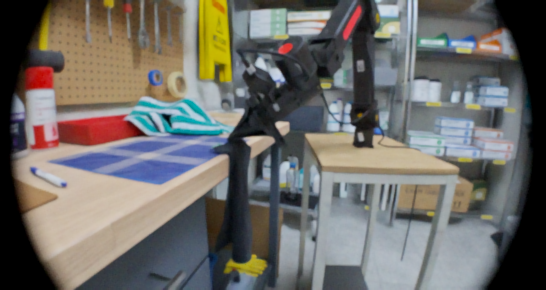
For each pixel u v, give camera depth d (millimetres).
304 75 378
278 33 1721
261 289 944
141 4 744
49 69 405
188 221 362
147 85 873
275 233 1067
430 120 1910
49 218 179
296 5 2038
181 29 1040
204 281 419
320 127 1734
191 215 369
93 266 170
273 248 1085
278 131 409
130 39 768
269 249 1091
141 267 262
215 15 1212
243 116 445
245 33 1622
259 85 358
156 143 515
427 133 1697
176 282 266
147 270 273
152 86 900
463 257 1281
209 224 1290
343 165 503
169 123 691
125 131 553
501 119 1652
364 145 703
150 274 274
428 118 1912
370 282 1153
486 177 1821
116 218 196
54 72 486
